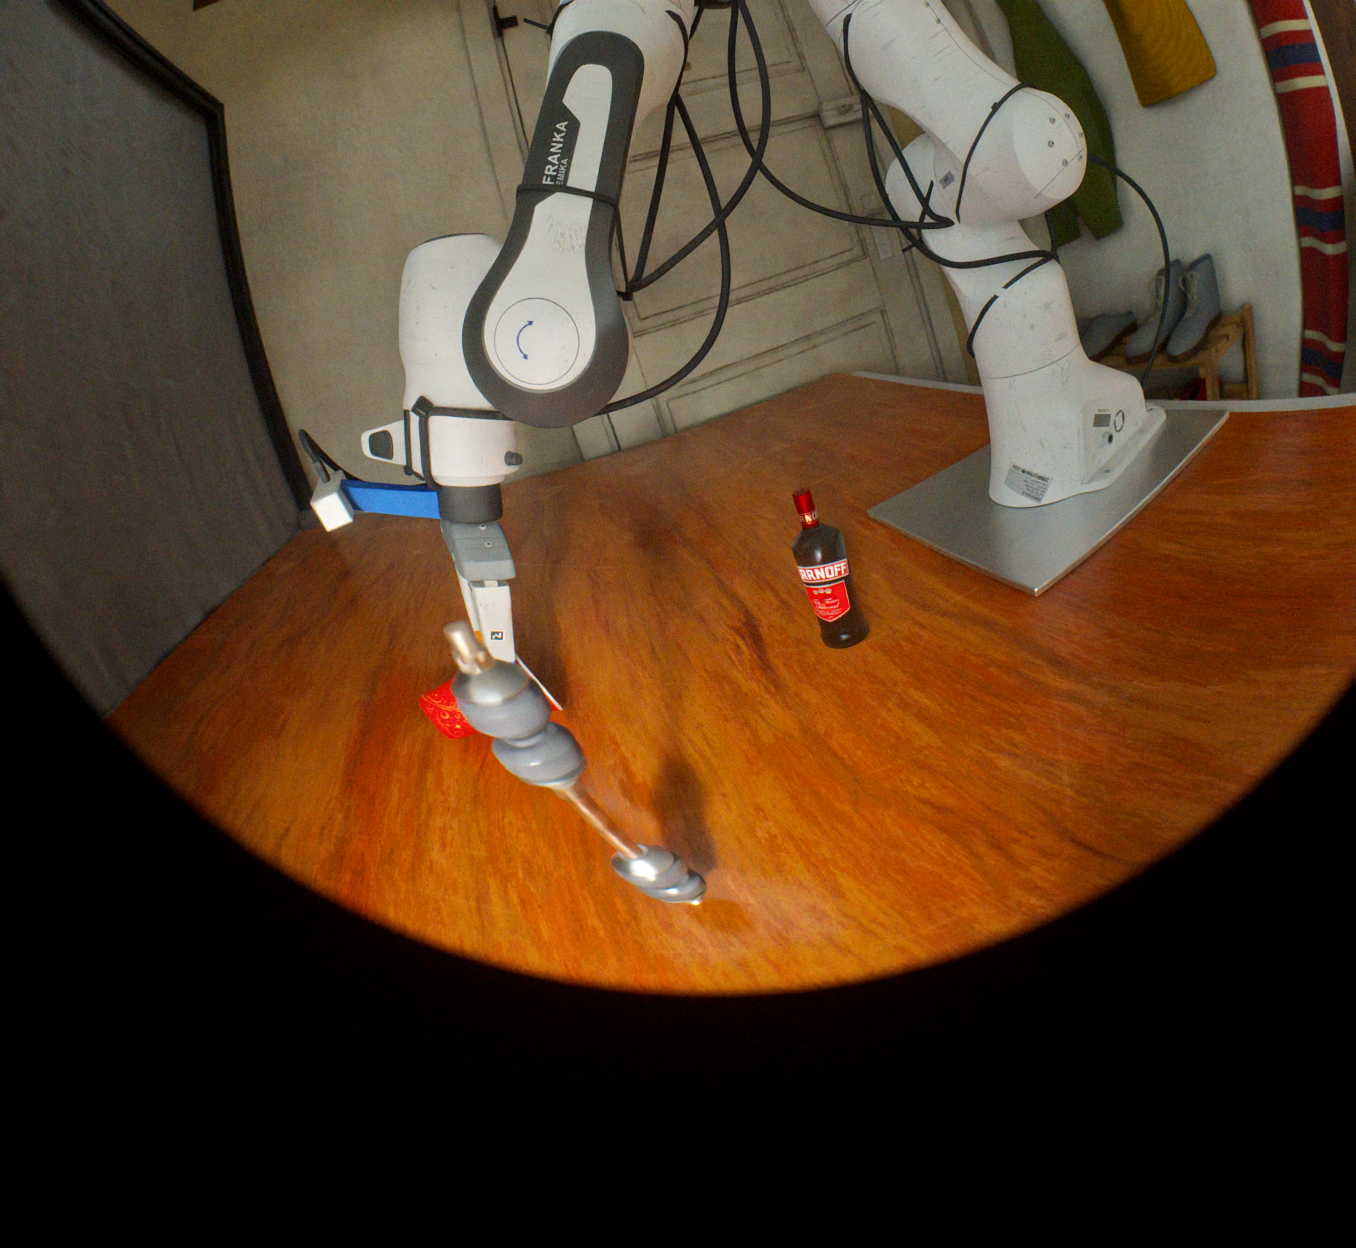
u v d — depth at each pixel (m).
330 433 1.294
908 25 0.560
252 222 1.334
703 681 0.421
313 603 0.641
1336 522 0.191
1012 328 0.549
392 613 0.625
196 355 0.898
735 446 1.147
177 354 0.814
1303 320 0.974
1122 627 0.283
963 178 0.552
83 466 0.388
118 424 0.534
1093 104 1.569
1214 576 0.265
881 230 1.809
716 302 1.653
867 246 1.793
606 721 0.374
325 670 0.439
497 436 0.428
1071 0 1.556
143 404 0.641
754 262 1.697
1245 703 0.109
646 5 0.487
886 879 0.126
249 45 1.404
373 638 0.544
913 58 0.561
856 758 0.268
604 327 0.365
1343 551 0.154
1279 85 0.950
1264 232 1.095
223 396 0.954
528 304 0.356
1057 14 1.619
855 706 0.332
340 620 0.590
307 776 0.207
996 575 0.435
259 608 0.590
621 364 0.370
